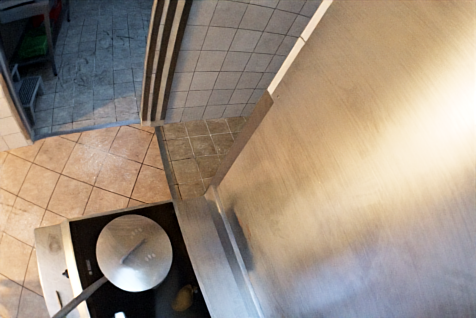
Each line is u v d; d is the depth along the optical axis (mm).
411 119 266
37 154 1565
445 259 234
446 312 221
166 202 802
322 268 459
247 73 1931
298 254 524
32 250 1252
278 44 1731
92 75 2102
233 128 2375
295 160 491
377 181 330
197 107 2105
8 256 1139
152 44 1351
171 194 1855
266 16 1450
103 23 2521
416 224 276
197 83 1836
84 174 1665
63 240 632
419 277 269
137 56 2422
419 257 271
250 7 1347
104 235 570
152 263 579
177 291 673
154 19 1195
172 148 2047
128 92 2157
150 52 1401
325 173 424
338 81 362
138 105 2129
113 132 1917
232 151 727
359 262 373
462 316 196
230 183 775
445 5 176
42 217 1388
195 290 693
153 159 1939
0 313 910
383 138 310
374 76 302
